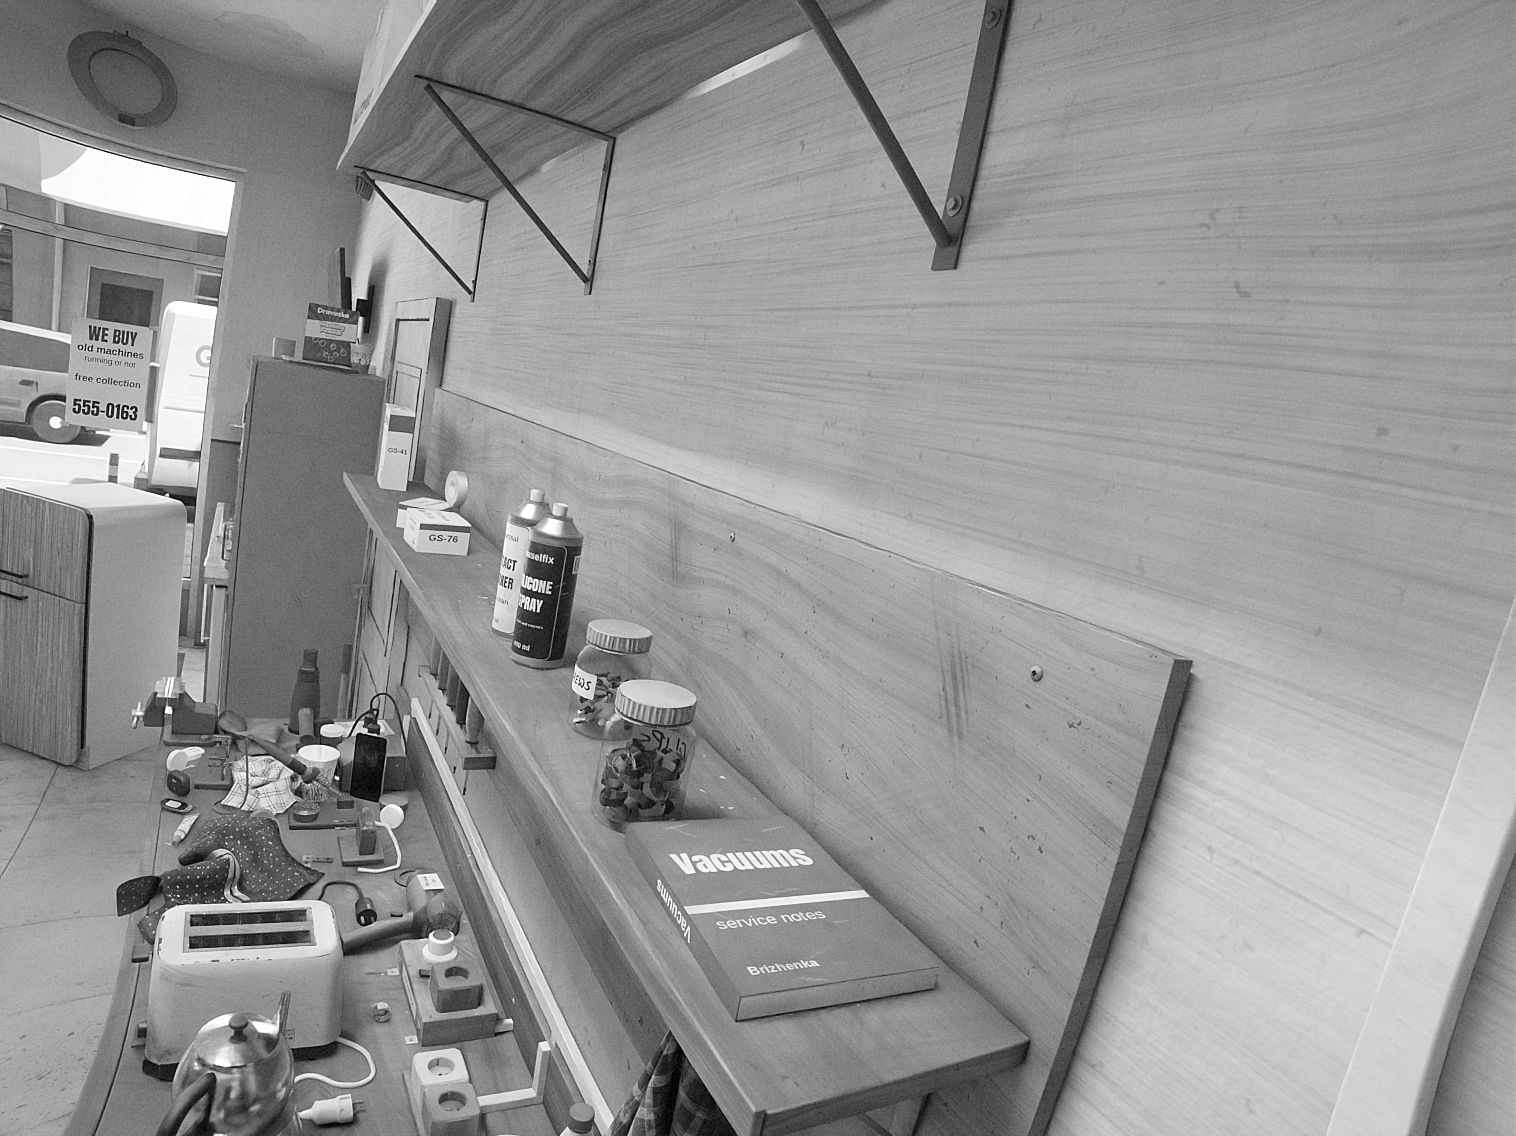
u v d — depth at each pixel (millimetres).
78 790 3364
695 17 910
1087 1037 548
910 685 681
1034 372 632
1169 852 514
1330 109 457
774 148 978
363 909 1624
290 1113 969
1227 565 499
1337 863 430
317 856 1813
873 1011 557
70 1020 2297
